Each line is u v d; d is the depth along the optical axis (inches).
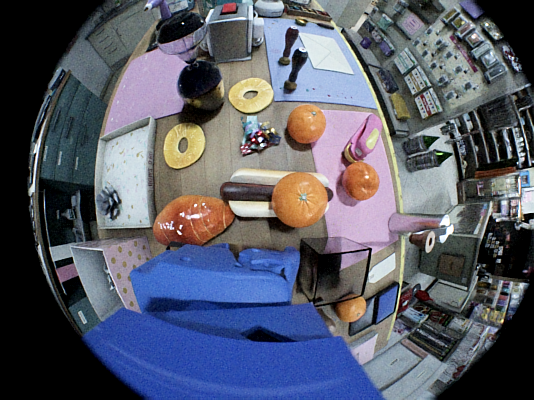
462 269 28.59
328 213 9.53
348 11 50.94
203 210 6.33
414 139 52.36
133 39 22.64
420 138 48.22
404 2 19.31
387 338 9.70
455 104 27.82
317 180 5.75
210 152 8.37
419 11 18.45
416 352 13.96
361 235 9.91
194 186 7.96
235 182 6.95
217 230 6.76
